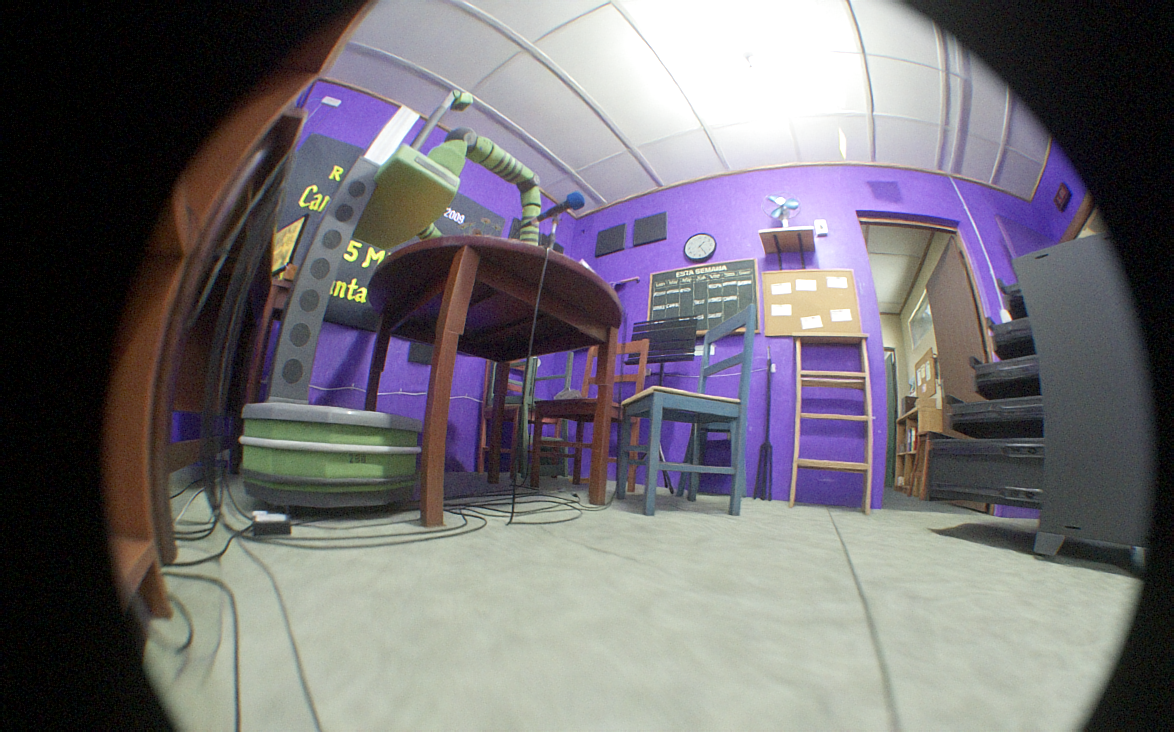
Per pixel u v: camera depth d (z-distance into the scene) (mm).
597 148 1829
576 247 2768
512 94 1176
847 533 921
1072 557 251
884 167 1290
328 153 729
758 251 1901
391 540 537
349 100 587
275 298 582
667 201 2272
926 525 1002
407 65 589
